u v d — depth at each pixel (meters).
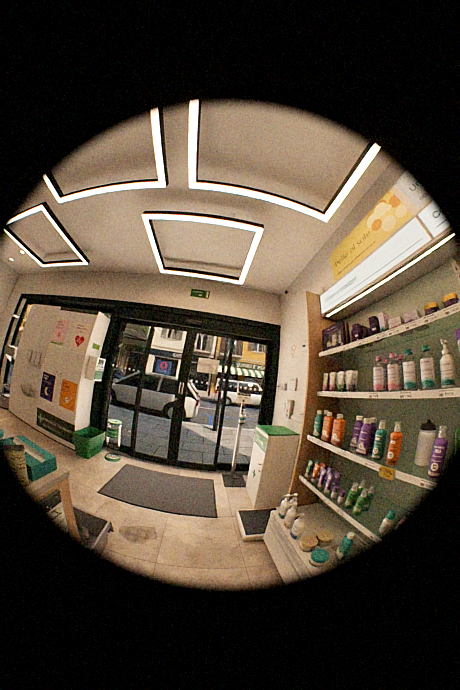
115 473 1.327
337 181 0.770
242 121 0.472
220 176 0.952
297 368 1.833
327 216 1.001
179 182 1.008
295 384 1.764
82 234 1.484
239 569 0.454
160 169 0.755
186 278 2.557
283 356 2.280
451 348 0.333
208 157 0.779
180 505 1.116
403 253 0.467
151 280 2.470
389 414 0.614
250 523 0.909
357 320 0.999
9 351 1.580
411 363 0.423
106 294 2.307
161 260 1.922
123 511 0.813
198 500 1.251
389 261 0.561
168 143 0.632
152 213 1.194
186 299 2.467
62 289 2.199
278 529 0.626
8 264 1.603
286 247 1.675
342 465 0.808
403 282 0.583
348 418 0.915
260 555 0.580
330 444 0.712
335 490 0.555
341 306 0.997
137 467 1.616
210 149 0.709
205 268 2.285
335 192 0.874
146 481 1.379
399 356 0.539
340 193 0.759
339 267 1.226
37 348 1.591
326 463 0.927
